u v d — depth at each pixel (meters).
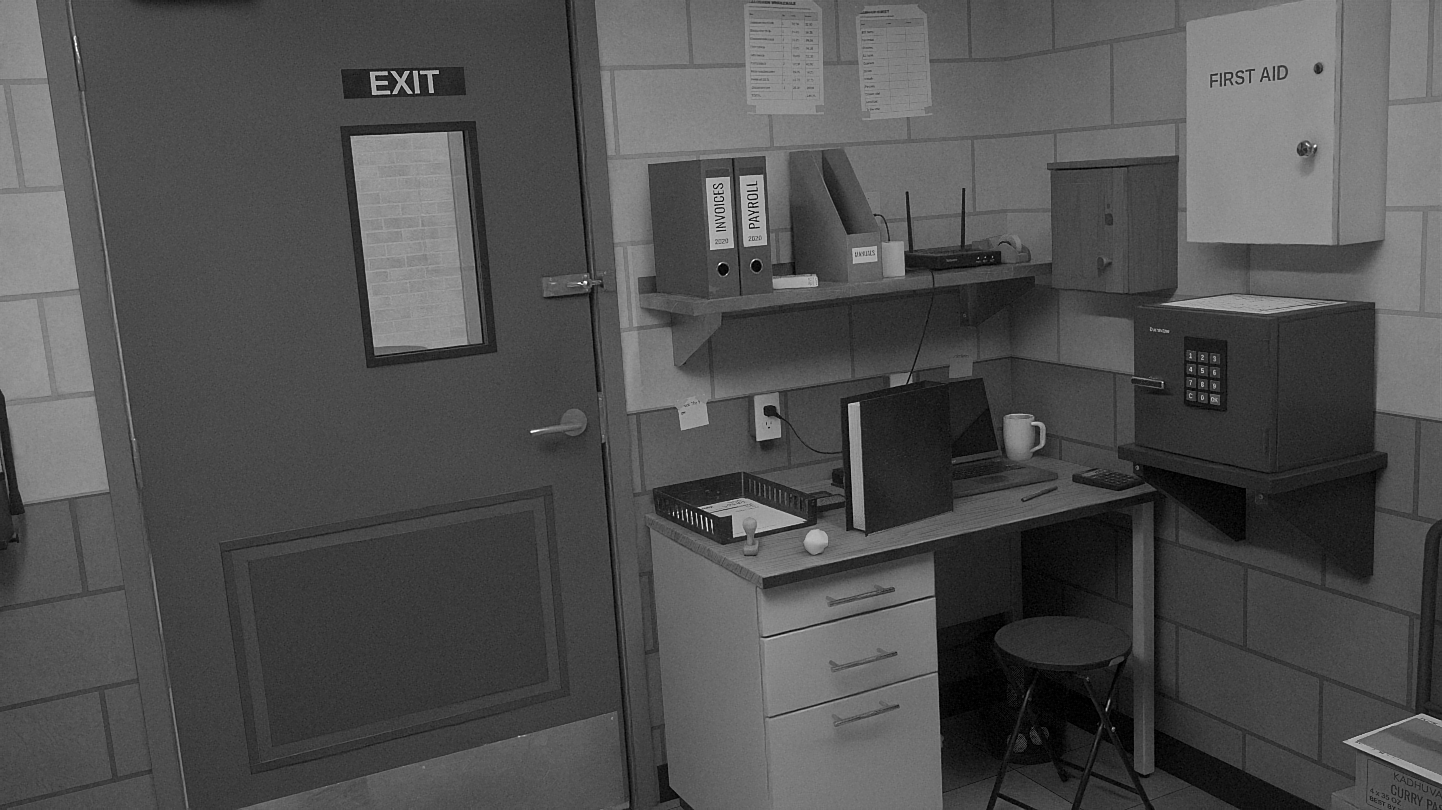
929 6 3.257
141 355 2.531
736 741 2.773
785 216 3.146
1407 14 2.361
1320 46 2.364
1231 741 2.987
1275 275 2.702
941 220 3.359
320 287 2.669
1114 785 3.138
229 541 2.649
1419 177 2.383
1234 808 2.992
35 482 2.474
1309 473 2.421
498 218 2.821
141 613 2.581
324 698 2.781
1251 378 2.415
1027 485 3.110
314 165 2.632
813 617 2.640
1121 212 2.848
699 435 3.116
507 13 2.772
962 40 3.316
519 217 2.843
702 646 2.871
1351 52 2.354
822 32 3.127
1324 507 2.491
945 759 3.331
